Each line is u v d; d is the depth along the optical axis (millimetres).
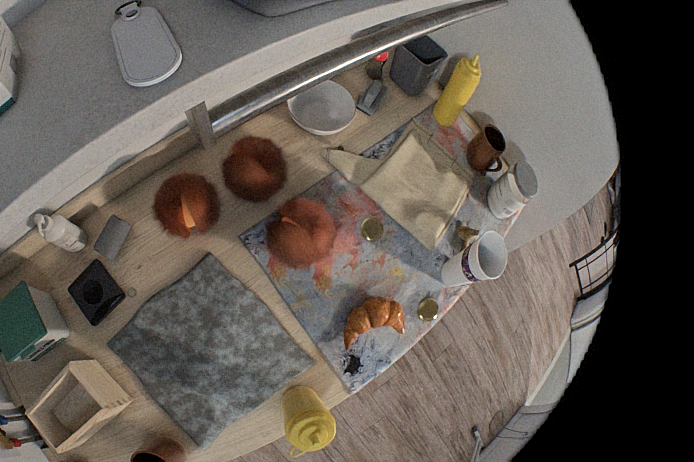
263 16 203
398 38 281
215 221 642
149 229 664
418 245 597
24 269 643
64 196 613
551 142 449
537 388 855
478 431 907
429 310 529
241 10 208
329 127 718
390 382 1210
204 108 218
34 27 250
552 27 262
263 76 688
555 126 414
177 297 597
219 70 184
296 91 263
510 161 640
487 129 586
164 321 579
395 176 650
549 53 325
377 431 1096
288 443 1132
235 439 470
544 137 470
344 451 1070
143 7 215
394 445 1033
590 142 284
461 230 588
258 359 538
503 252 414
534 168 549
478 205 614
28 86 203
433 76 706
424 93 758
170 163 724
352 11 202
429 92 759
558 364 846
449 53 670
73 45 216
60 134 175
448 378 1150
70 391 508
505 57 485
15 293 503
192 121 231
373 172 665
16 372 527
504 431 771
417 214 602
